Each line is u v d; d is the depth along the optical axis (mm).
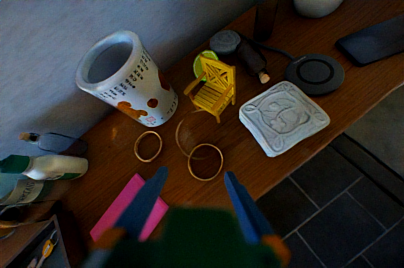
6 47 180
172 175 236
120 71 157
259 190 195
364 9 251
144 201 101
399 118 819
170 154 250
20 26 174
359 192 753
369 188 748
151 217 212
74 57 230
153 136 274
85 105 302
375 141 813
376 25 225
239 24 321
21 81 214
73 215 257
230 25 328
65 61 228
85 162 284
